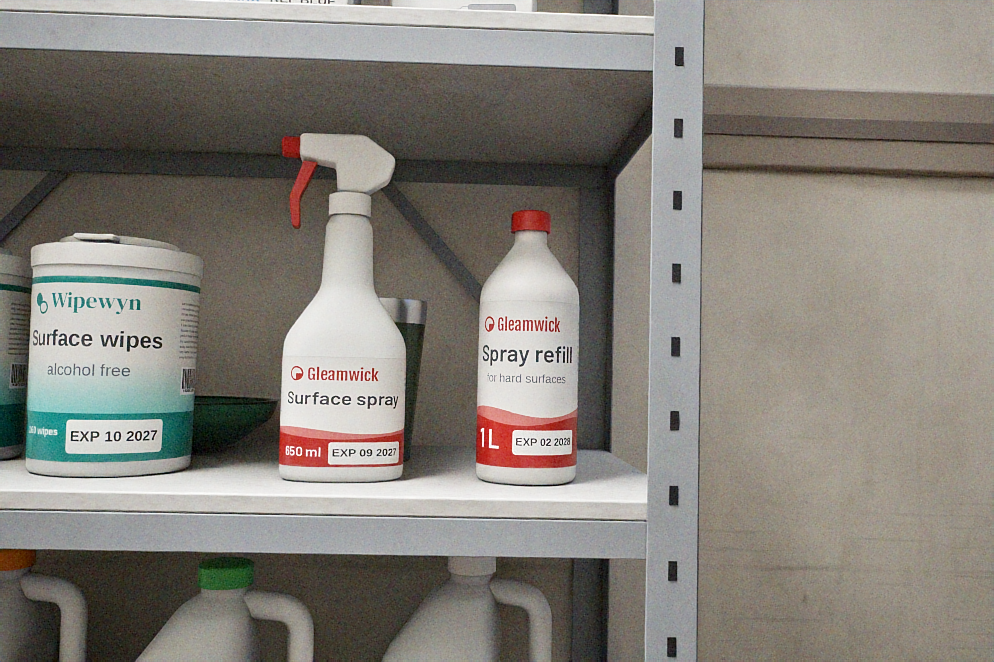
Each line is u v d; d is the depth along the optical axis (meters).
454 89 0.718
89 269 0.625
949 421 0.990
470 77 0.687
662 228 0.583
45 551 0.946
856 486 0.982
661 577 0.571
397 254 0.977
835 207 0.998
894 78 1.008
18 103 0.787
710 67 1.001
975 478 0.988
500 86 0.708
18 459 0.727
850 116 0.988
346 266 0.647
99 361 0.624
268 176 0.956
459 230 0.981
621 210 0.989
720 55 1.002
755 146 0.982
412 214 0.966
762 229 0.993
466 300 0.977
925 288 0.997
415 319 0.771
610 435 0.924
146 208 0.969
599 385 0.960
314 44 0.584
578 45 0.590
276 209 0.974
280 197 0.975
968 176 0.997
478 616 0.725
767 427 0.982
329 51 0.584
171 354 0.657
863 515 0.981
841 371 0.988
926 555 0.981
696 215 0.585
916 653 0.975
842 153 0.985
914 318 0.995
